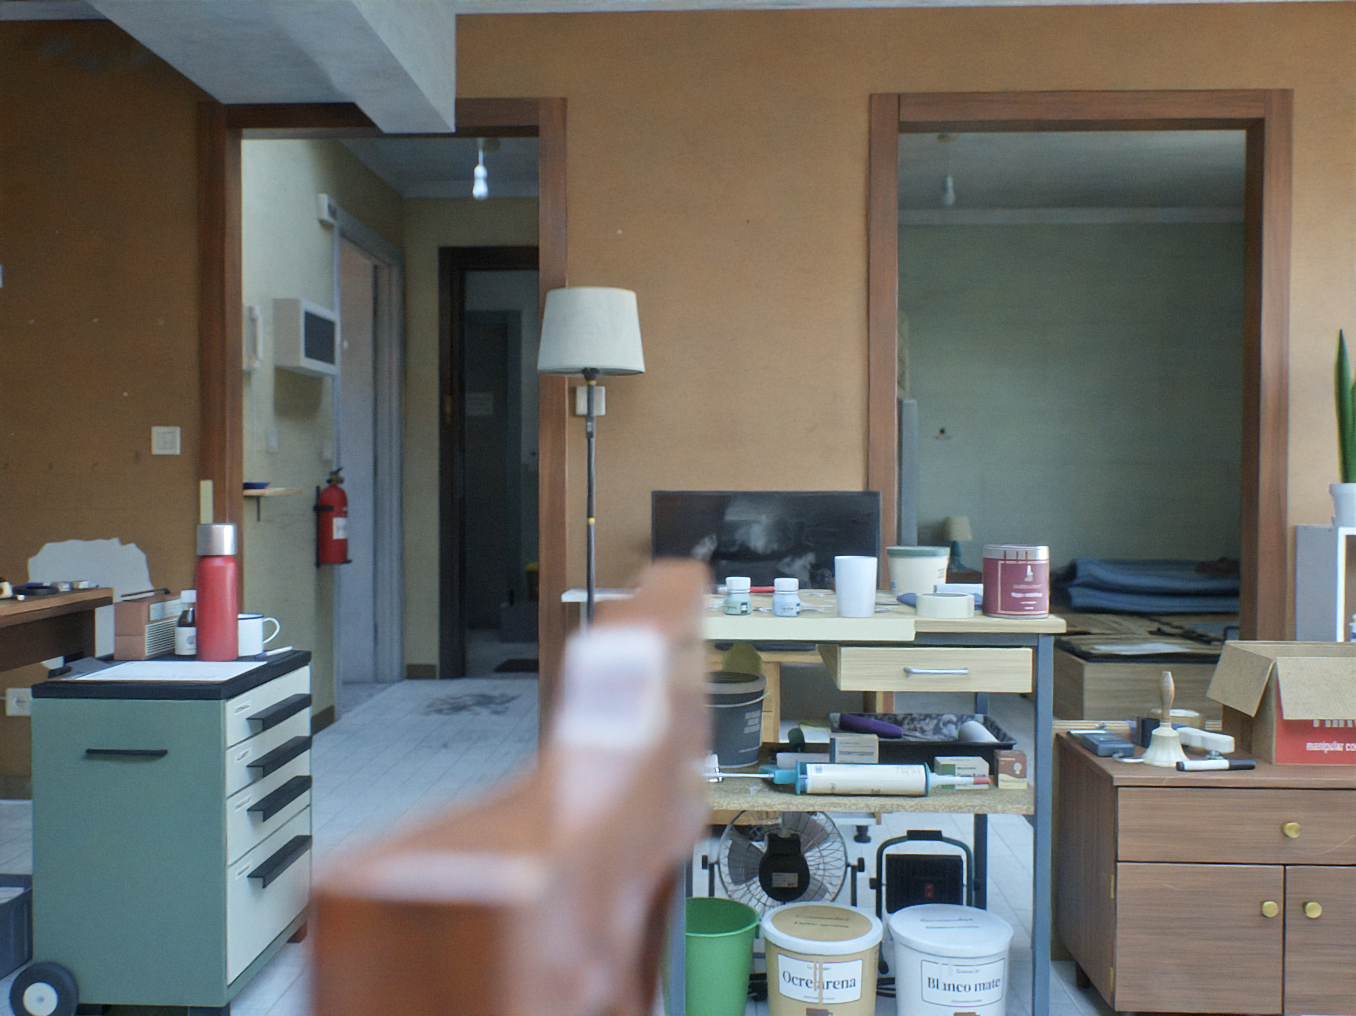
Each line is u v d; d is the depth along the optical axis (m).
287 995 2.301
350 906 0.191
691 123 3.562
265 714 2.266
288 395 4.384
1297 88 3.482
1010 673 2.031
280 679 2.406
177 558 3.662
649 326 3.582
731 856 2.509
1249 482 3.564
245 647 2.473
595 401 3.586
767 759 2.397
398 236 5.838
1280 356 3.489
